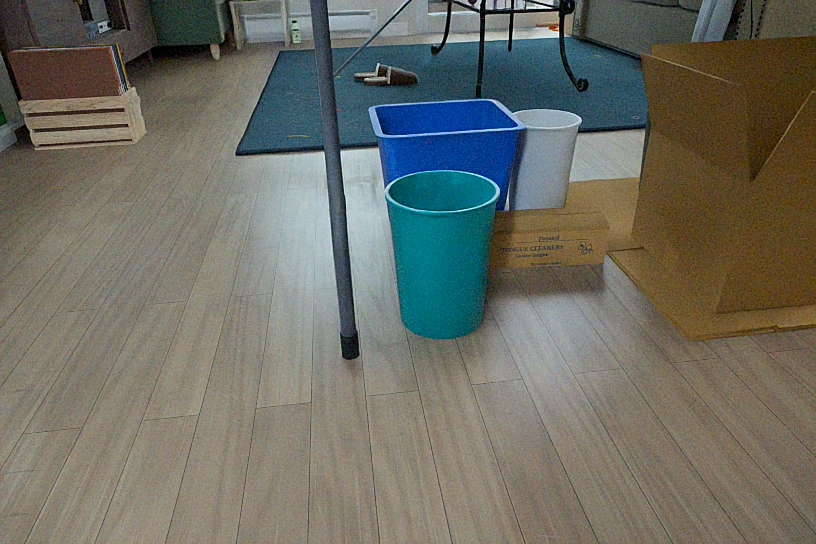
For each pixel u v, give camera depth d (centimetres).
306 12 417.0
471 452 77.9
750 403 84.6
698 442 78.4
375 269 122.6
